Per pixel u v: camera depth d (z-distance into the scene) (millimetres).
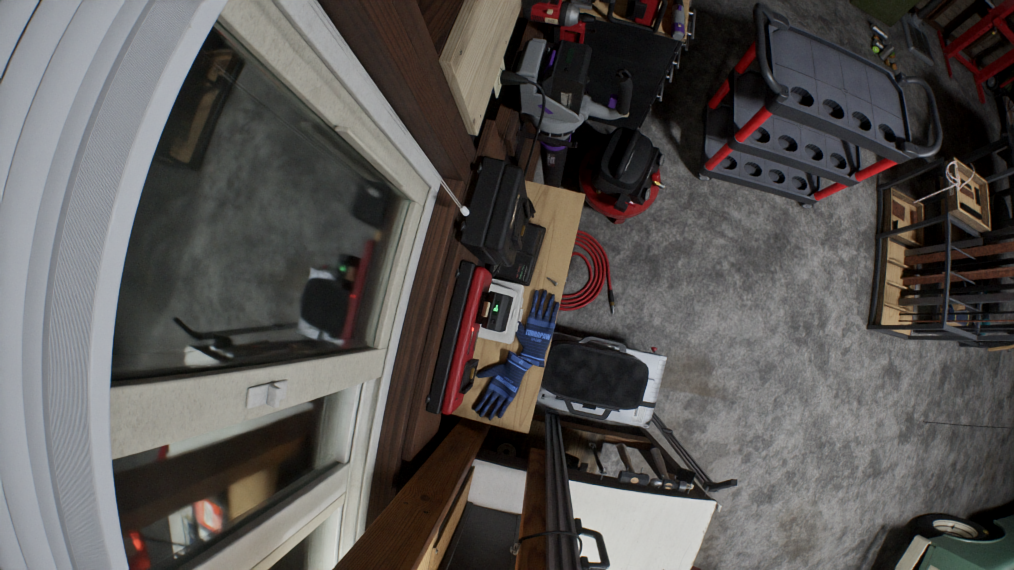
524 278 1187
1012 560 705
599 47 1428
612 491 1025
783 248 1992
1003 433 1781
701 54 2124
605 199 1802
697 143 2061
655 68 1464
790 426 1886
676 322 1961
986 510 1699
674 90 2097
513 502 1026
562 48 850
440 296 786
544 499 796
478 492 1030
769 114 1253
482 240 786
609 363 1478
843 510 1809
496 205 795
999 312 1145
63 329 90
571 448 1621
